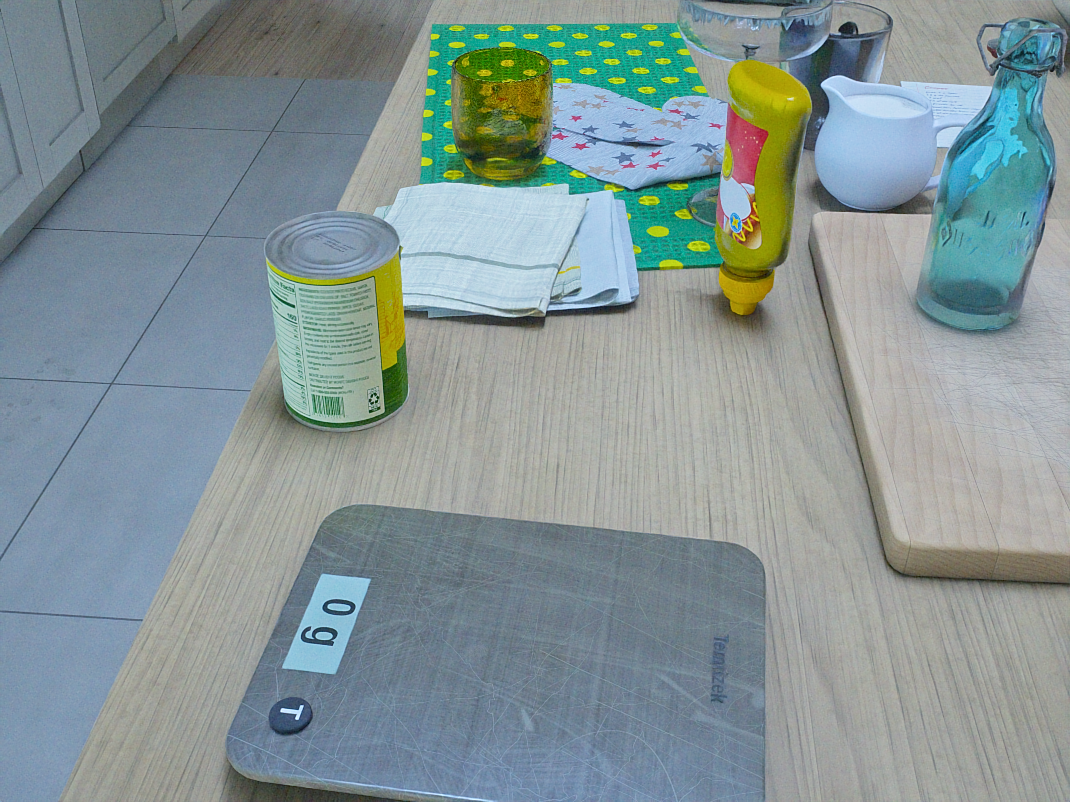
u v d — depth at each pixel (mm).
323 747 506
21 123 2641
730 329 804
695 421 721
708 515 653
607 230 872
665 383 753
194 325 2525
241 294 2628
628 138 1024
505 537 611
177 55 3722
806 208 947
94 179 3082
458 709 522
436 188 920
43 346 2458
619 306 827
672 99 1112
